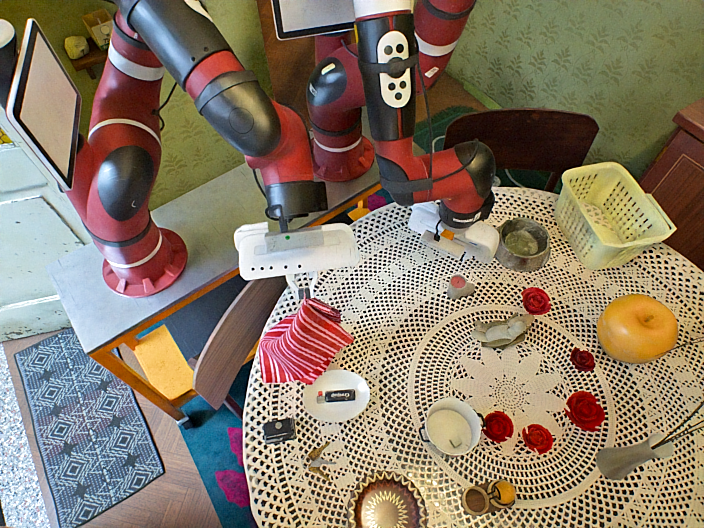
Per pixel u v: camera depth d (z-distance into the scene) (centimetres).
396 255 112.8
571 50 196.9
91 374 176.6
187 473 157.9
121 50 87.8
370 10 68.3
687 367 96.6
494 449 88.7
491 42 232.2
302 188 73.6
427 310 104.9
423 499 81.6
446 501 84.1
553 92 214.9
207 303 155.9
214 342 98.9
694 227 129.4
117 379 175.4
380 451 88.8
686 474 85.9
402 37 69.8
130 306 110.8
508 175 227.2
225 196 128.8
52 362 179.4
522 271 109.4
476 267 110.6
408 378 96.4
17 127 65.8
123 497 153.8
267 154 64.4
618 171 110.6
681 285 107.2
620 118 192.7
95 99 94.8
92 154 87.0
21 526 150.2
